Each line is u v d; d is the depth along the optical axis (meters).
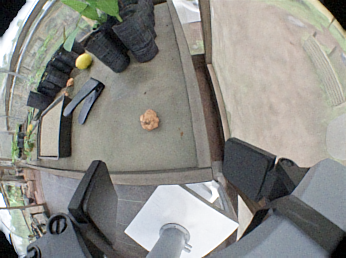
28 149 0.334
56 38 4.868
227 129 0.820
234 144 0.075
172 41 0.287
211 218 0.355
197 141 0.202
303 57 0.763
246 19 1.026
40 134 0.388
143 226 0.410
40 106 0.353
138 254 0.993
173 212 0.391
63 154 0.301
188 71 0.222
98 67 0.355
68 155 0.324
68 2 0.061
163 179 0.208
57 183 1.555
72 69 0.434
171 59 0.277
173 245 0.274
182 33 0.241
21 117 3.990
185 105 0.253
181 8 0.961
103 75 0.339
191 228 0.366
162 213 0.400
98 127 0.312
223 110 0.842
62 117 0.307
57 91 0.424
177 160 0.244
